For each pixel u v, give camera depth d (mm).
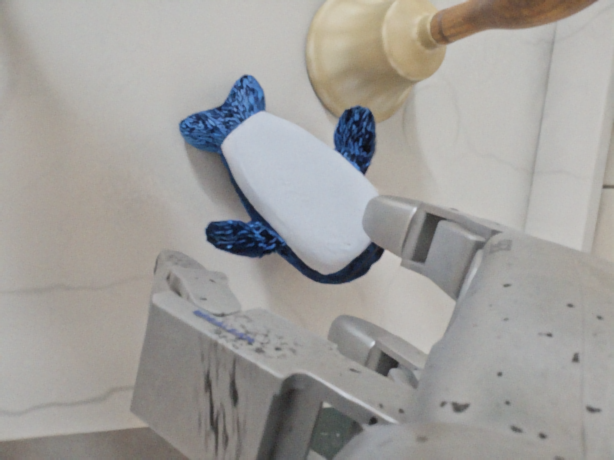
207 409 84
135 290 244
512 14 181
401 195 316
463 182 341
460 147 336
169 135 242
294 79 270
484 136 345
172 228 249
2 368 220
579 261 92
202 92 247
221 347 82
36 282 222
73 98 220
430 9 238
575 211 339
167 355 89
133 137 234
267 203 219
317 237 213
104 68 224
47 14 211
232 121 233
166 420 90
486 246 108
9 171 212
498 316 72
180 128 234
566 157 349
